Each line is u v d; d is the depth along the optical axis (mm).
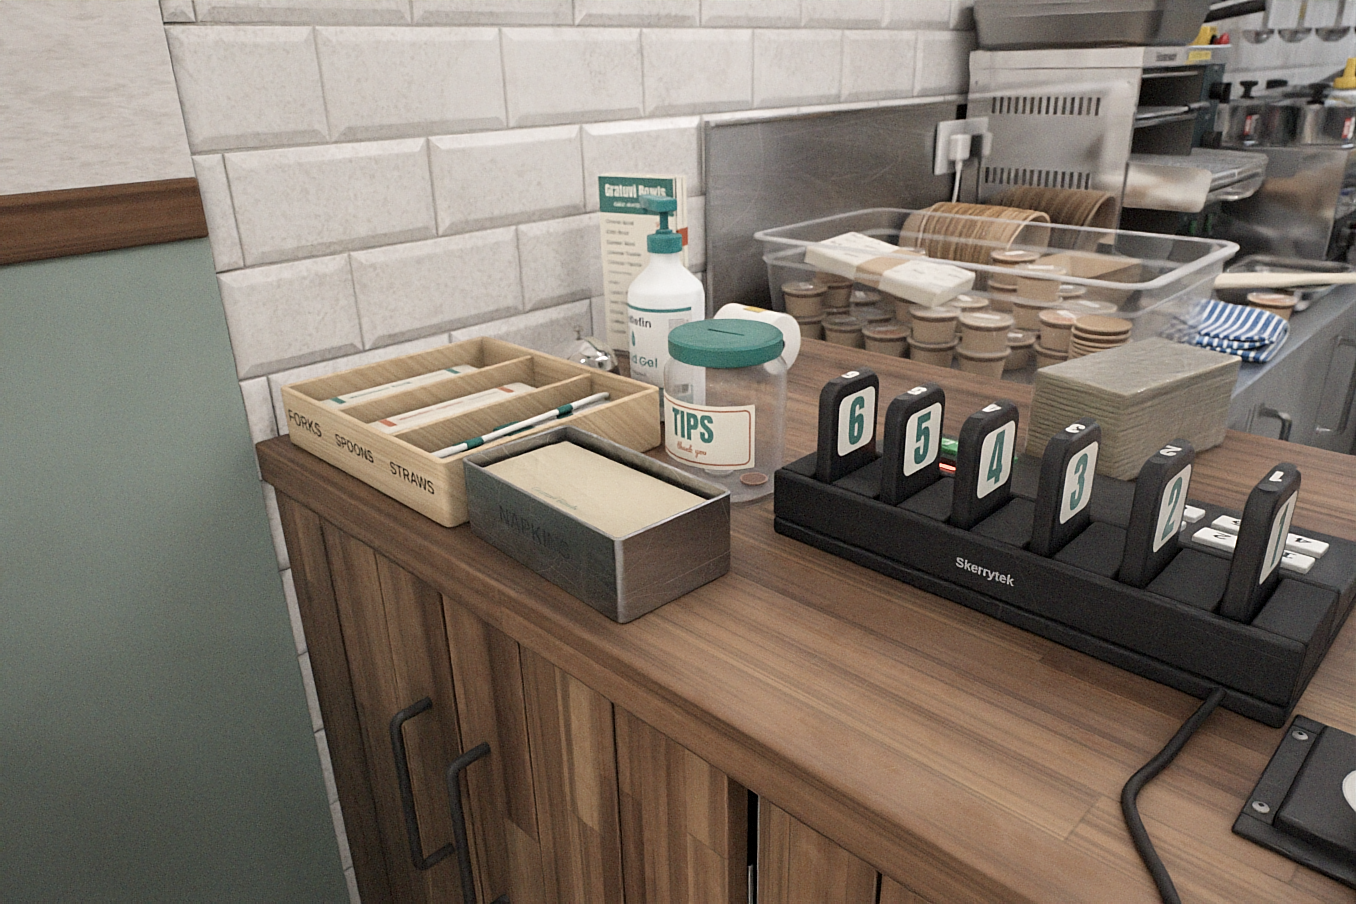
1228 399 804
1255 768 451
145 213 767
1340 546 597
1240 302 1451
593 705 603
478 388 904
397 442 722
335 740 997
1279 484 468
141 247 776
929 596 602
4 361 728
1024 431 861
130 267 774
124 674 855
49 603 795
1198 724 473
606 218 1068
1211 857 402
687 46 1146
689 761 546
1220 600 498
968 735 478
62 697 822
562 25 1018
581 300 1136
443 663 746
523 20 980
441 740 795
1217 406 797
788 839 539
